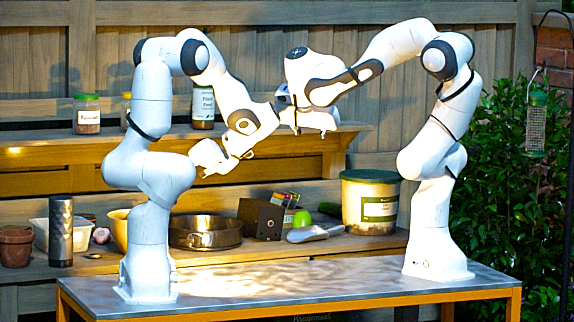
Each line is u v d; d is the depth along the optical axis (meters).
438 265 4.217
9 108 4.573
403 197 5.408
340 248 4.565
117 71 4.783
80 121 4.537
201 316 3.850
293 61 4.330
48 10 4.616
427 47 4.095
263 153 4.950
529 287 5.294
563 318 4.727
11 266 4.132
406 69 5.327
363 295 4.030
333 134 5.070
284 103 4.498
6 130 4.644
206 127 4.741
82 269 4.162
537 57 5.543
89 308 3.793
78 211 4.664
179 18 4.834
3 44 4.596
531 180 5.412
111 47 4.762
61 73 4.704
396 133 5.341
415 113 5.370
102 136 4.540
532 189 5.614
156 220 3.916
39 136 4.500
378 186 4.682
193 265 4.329
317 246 4.538
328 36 5.140
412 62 5.332
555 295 4.996
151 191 3.893
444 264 4.209
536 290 5.240
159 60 3.931
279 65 5.065
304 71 4.349
